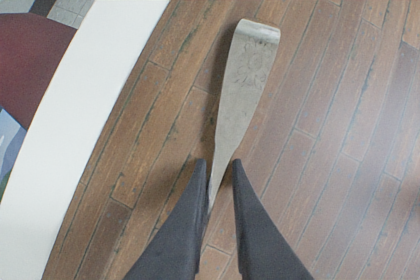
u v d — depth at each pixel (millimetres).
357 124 200
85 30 221
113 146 208
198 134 205
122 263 199
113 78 215
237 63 192
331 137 200
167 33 214
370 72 203
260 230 113
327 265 191
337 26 208
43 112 216
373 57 204
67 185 209
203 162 188
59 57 553
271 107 204
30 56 565
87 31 221
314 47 207
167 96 209
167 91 209
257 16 212
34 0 935
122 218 202
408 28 204
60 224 207
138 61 213
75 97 216
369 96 201
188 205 134
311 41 207
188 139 205
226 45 210
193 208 131
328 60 205
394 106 199
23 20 596
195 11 214
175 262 95
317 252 192
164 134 206
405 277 185
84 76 217
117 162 206
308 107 203
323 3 210
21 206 210
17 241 207
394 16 206
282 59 207
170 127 207
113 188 205
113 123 209
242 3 213
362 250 190
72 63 219
